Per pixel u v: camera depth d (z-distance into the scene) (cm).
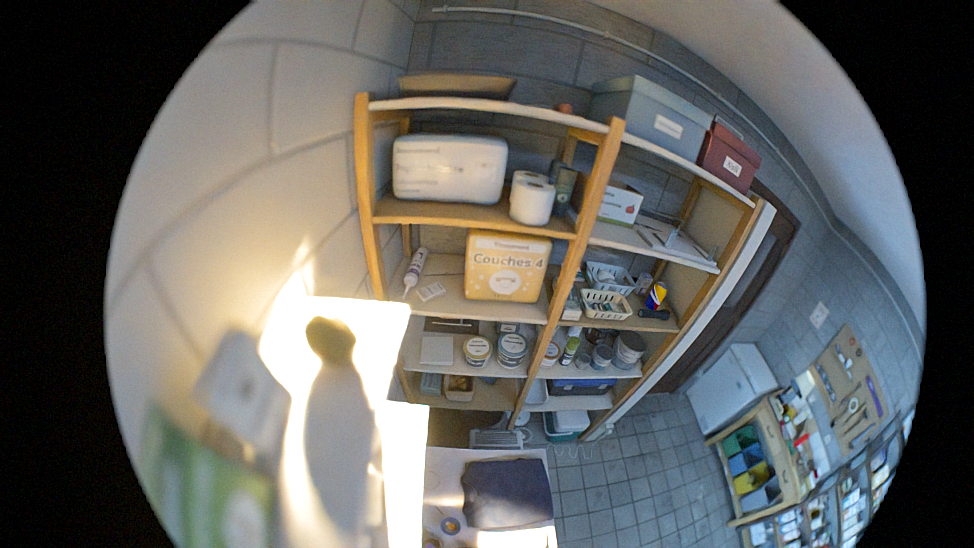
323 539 12.4
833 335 92.7
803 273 124.8
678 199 93.8
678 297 105.4
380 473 41.8
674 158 49.2
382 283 72.7
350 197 50.3
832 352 91.2
